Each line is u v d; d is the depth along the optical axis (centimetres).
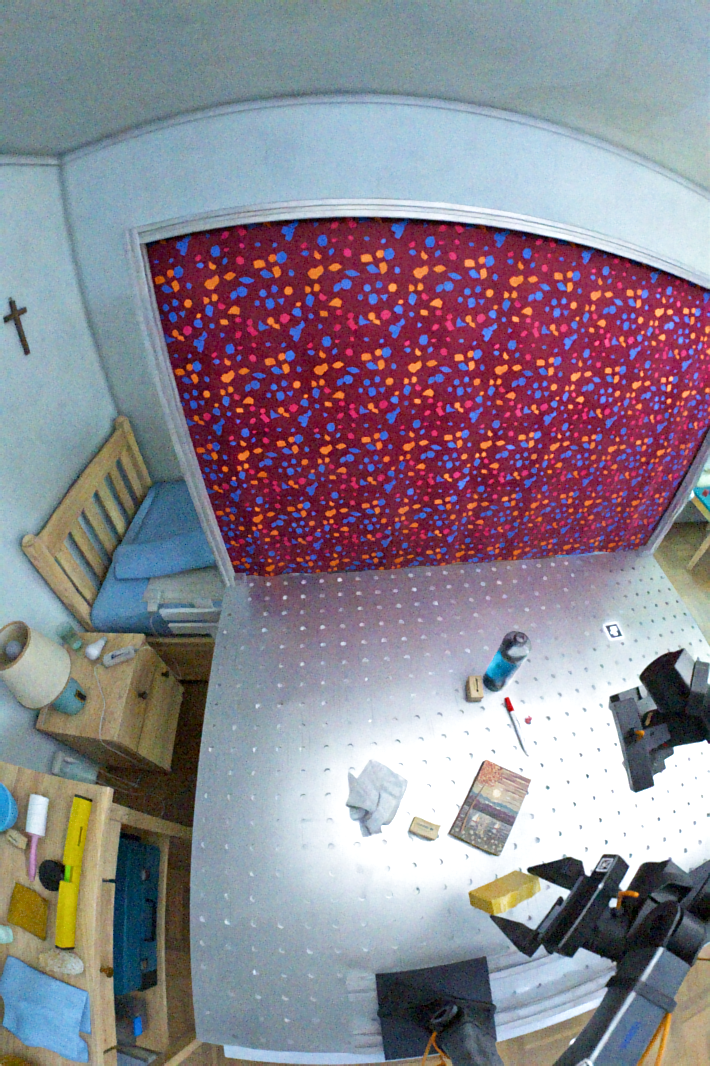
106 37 21.9
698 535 248.7
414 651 90.6
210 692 82.0
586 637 91.7
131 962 59.0
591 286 57.2
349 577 107.2
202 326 59.1
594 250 52.0
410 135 97.0
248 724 77.1
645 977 13.9
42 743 101.2
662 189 98.9
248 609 99.1
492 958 41.7
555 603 100.0
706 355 65.5
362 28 38.2
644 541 112.1
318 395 71.7
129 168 91.6
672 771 63.8
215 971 39.9
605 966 36.4
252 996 37.1
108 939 50.6
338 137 96.9
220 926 46.9
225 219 44.9
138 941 67.3
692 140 52.7
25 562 107.1
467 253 53.8
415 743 74.7
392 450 81.9
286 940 46.2
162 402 65.0
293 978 40.7
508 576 107.2
